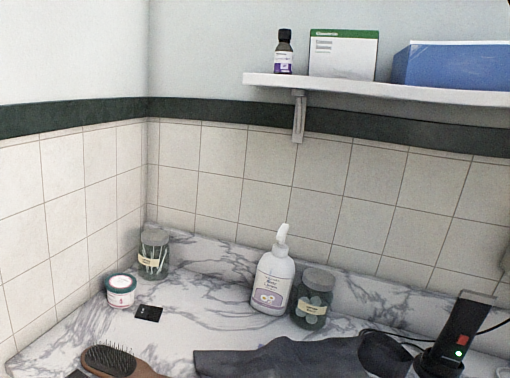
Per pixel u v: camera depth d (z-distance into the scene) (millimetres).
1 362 512
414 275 526
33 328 570
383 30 456
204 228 781
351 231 585
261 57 597
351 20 481
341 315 611
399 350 451
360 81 397
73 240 627
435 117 447
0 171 455
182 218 809
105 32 588
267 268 612
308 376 461
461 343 391
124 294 660
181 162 768
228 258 744
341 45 436
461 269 475
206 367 508
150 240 743
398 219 525
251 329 598
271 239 691
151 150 806
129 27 648
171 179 797
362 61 424
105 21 581
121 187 739
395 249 539
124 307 671
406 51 371
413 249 519
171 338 585
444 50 332
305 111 570
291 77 453
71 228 616
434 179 471
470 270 466
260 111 625
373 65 415
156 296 714
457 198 455
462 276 476
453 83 337
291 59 483
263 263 620
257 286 639
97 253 705
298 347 533
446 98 338
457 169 446
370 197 548
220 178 723
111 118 647
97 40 574
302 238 650
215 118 684
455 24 396
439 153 457
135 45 680
